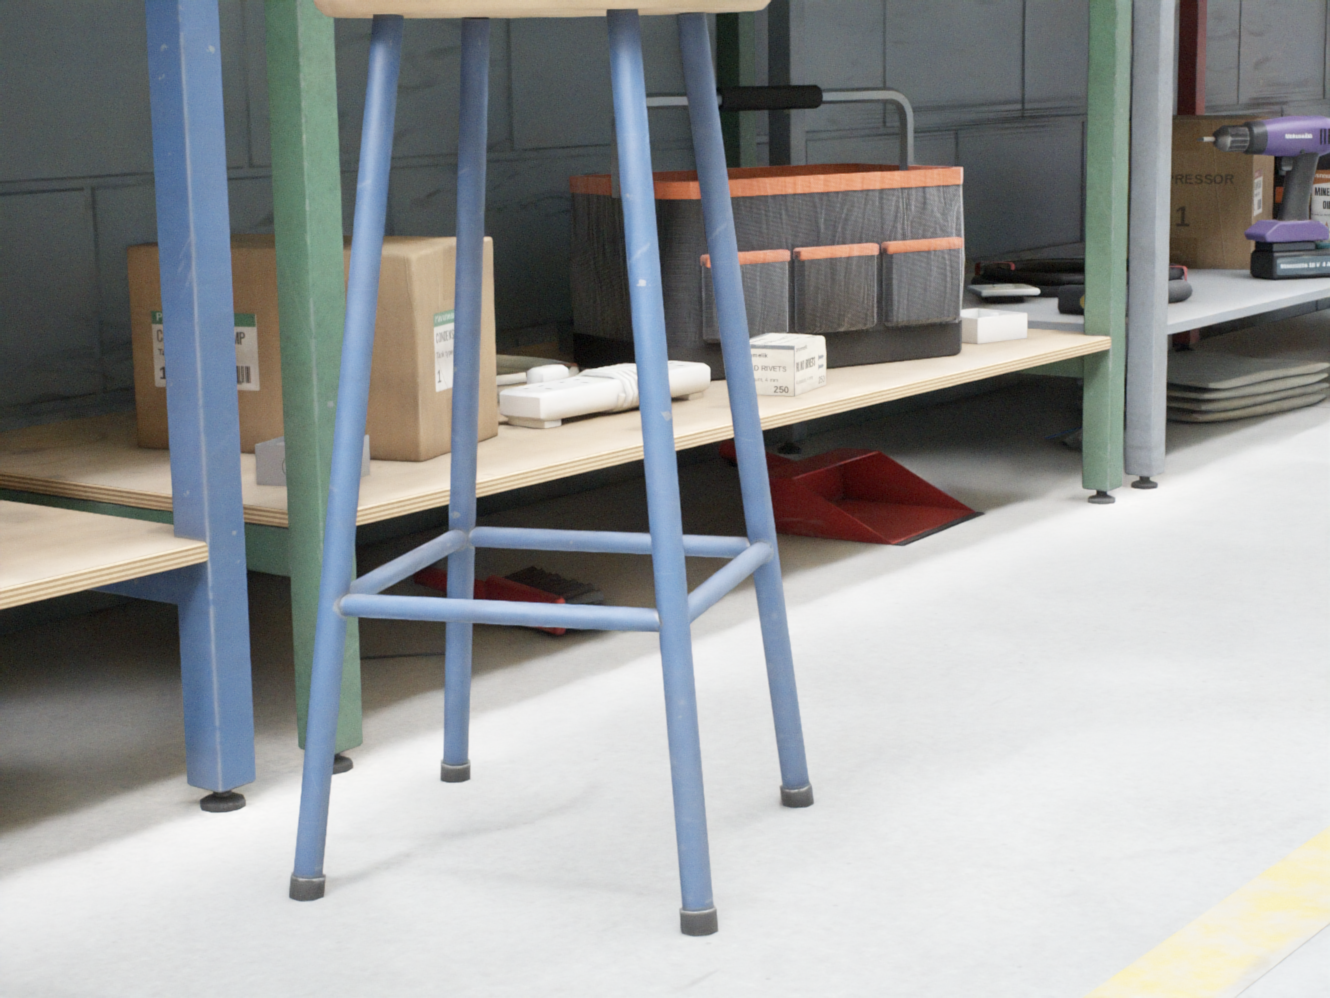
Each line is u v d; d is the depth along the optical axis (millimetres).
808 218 2701
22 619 2477
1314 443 3508
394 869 1724
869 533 2844
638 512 3063
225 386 1812
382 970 1533
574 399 2361
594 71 3149
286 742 2051
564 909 1637
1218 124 3872
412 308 2133
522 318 3077
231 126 2646
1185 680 2204
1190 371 3790
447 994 1491
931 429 3700
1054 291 3497
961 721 2080
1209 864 1706
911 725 2070
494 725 2092
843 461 3001
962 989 1486
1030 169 4136
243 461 2179
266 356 2197
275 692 2215
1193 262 3923
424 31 2882
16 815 1865
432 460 2167
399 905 1650
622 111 1555
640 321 1562
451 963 1542
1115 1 2944
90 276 2512
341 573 1638
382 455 2169
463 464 1851
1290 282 3671
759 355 2541
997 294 3418
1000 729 2054
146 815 1858
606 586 2636
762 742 2027
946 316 2808
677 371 2490
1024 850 1742
